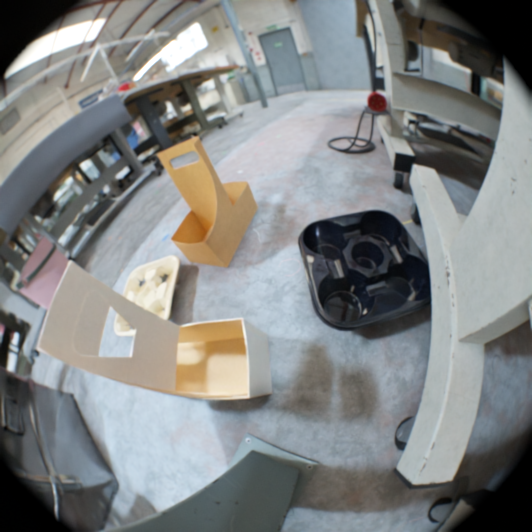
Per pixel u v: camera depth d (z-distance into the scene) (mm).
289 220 440
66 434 145
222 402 245
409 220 335
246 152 852
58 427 141
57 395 231
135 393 281
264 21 1759
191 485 152
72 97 1876
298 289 328
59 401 219
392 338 227
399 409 163
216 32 2178
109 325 422
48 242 461
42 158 361
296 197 488
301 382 236
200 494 67
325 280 266
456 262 130
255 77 1684
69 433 157
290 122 1091
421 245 292
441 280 153
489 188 64
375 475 112
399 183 374
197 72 1021
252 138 1017
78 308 98
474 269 95
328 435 177
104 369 104
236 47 2638
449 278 136
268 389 227
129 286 436
